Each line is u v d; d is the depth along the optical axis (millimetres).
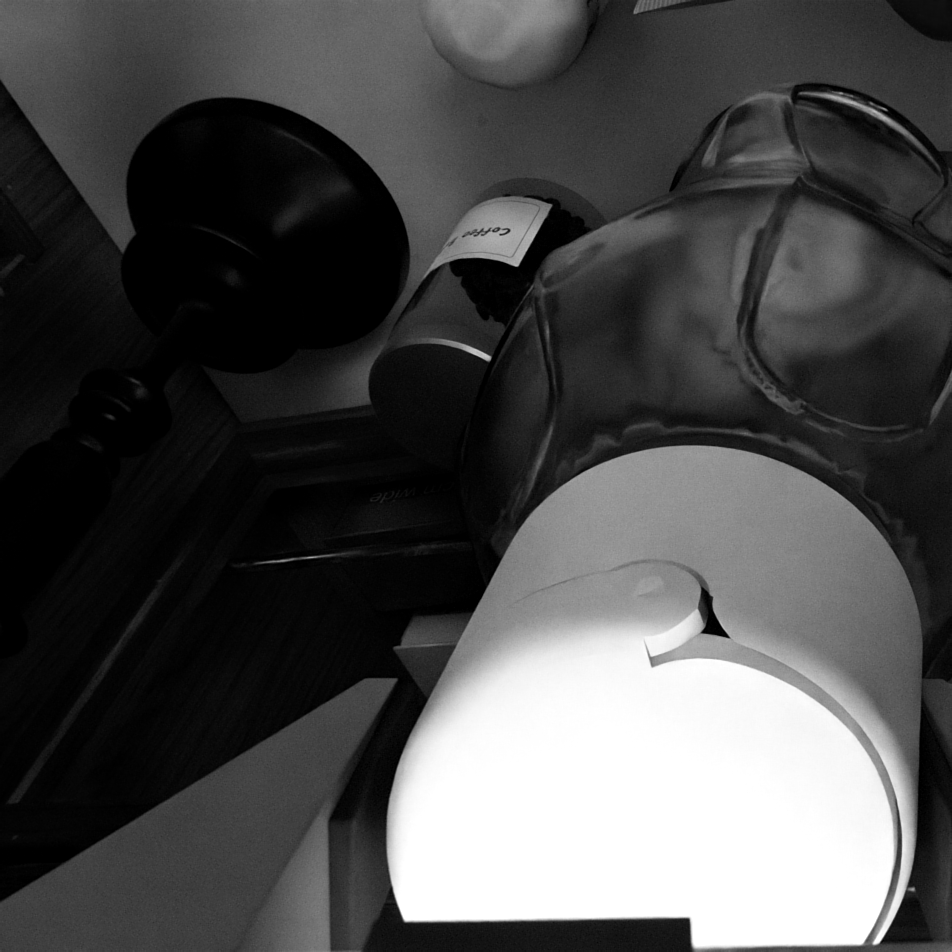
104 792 657
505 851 122
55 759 582
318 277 648
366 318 679
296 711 785
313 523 793
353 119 631
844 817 123
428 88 614
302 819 113
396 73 612
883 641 135
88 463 533
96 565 669
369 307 673
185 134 628
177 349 596
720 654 119
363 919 123
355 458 701
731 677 119
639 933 57
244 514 707
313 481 722
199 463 739
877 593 141
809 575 133
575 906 124
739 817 121
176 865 104
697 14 570
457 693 121
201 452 742
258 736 755
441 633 765
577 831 121
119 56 630
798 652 121
